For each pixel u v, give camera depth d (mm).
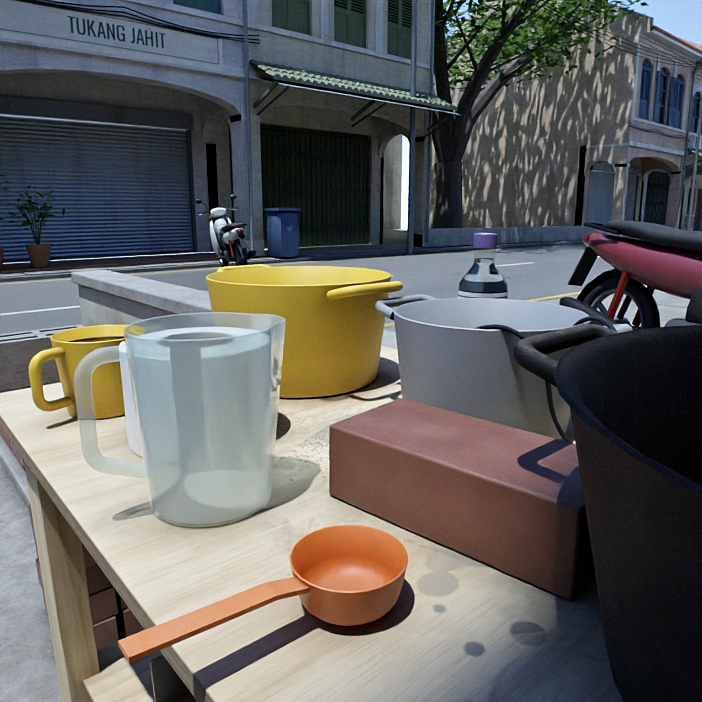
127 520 455
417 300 749
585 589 370
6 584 1351
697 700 205
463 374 558
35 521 789
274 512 469
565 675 300
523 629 334
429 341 570
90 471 541
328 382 753
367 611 324
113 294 2203
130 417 573
